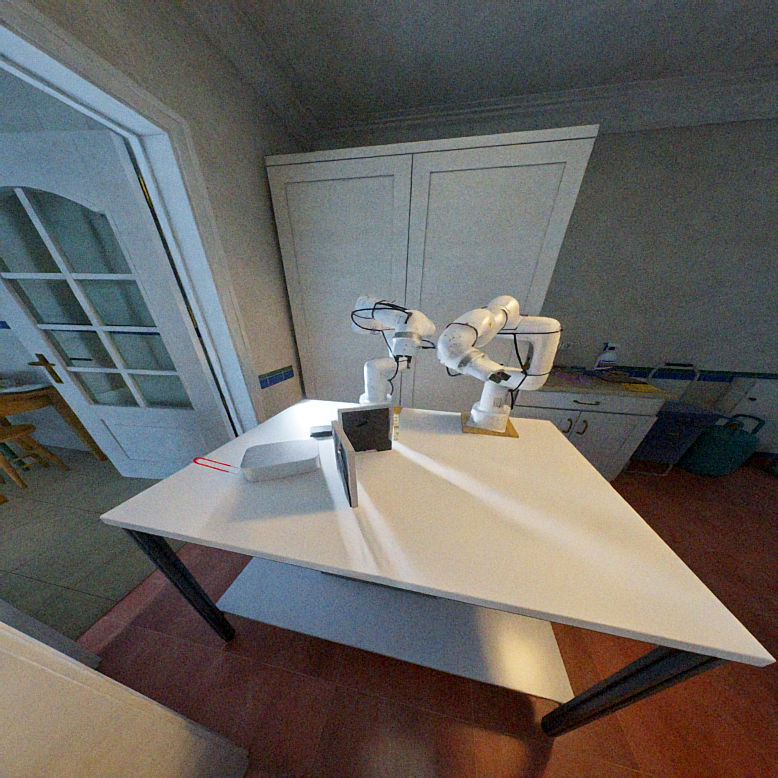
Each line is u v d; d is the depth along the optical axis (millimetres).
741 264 1390
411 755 621
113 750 302
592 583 373
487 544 433
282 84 1088
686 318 1559
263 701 701
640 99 1125
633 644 841
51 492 1474
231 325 1073
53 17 536
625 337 1673
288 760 610
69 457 1821
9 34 494
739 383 1637
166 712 379
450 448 743
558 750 632
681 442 1610
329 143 1431
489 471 637
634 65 996
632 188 1322
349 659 790
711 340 1592
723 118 1149
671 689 741
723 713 698
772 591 1016
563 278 1574
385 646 686
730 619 332
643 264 1468
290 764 605
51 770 248
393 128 1329
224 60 904
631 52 948
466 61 994
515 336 657
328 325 1428
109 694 300
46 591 961
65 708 253
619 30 876
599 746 639
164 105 734
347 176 1067
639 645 839
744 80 1035
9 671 213
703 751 635
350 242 1196
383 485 577
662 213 1348
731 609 950
